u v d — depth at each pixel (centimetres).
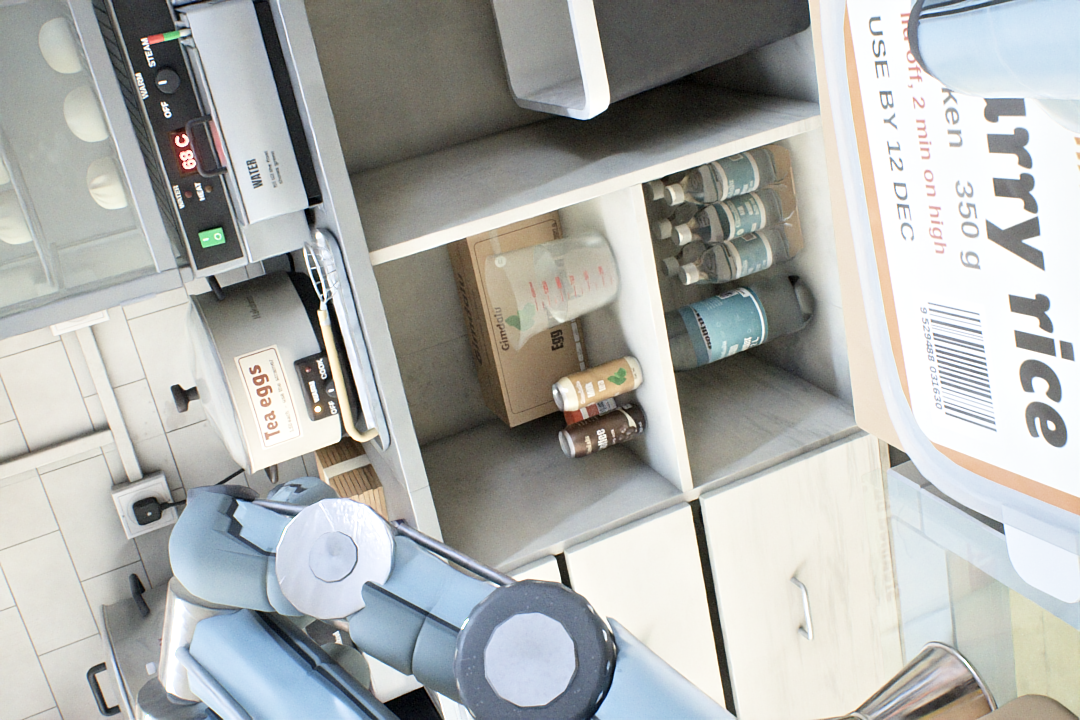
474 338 213.9
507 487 204.7
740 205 199.4
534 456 213.1
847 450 199.6
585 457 209.1
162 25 155.6
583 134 201.3
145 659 191.2
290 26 148.7
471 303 208.5
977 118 32.0
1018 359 33.5
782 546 199.8
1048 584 35.3
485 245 200.3
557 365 210.8
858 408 51.1
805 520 200.2
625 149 186.5
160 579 215.2
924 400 38.1
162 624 194.1
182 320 204.6
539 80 197.8
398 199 185.5
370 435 172.8
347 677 19.6
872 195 37.2
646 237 177.3
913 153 34.8
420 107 209.1
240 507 20.0
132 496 205.8
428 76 208.2
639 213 175.8
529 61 196.8
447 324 221.6
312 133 153.4
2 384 196.7
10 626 207.5
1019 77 16.8
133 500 206.0
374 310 162.3
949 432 37.4
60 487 204.4
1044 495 34.3
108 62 152.7
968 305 34.7
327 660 20.0
